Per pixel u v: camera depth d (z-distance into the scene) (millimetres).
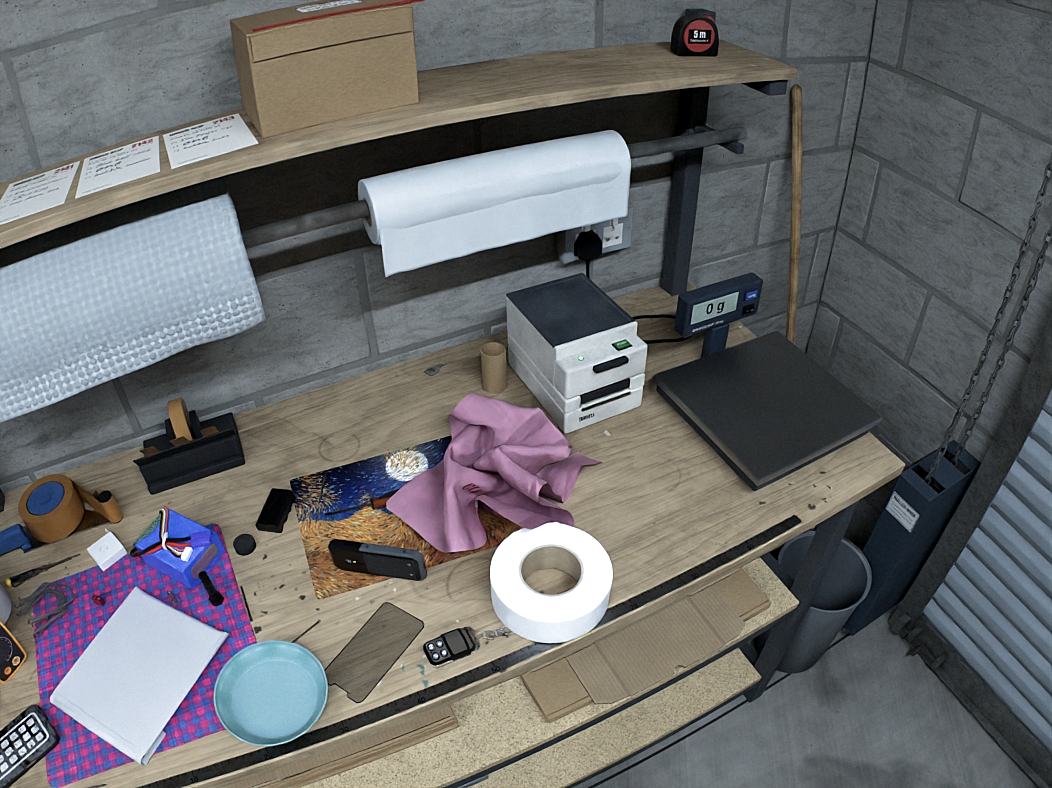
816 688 1683
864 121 1506
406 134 1077
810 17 1283
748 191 1493
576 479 1096
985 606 1490
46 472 1086
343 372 1285
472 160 979
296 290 1145
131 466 1113
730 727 1619
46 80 761
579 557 918
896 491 1481
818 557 1280
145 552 909
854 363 1797
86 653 814
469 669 850
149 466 1040
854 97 1472
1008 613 1417
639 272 1483
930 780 1438
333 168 1053
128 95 835
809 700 1658
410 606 922
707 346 1255
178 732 757
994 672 1490
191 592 923
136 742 724
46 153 816
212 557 955
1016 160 1169
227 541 999
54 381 770
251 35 694
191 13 813
